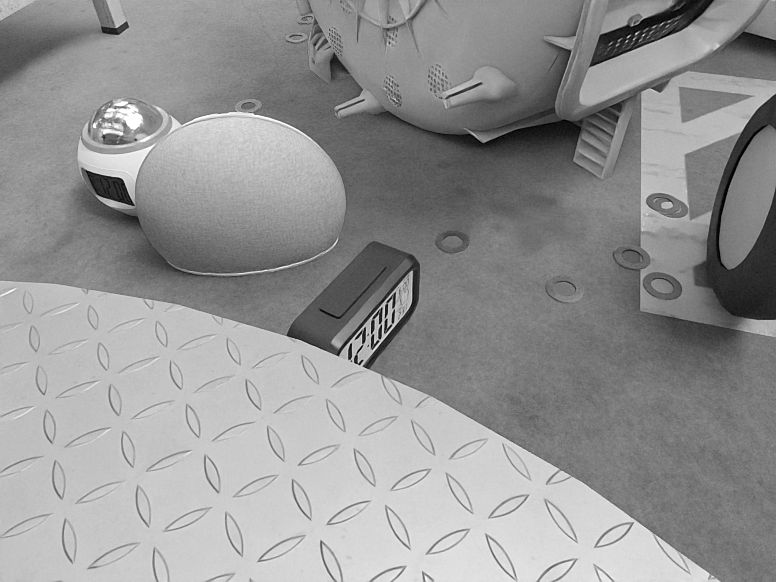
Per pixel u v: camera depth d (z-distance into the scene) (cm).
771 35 86.3
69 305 46.6
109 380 41.6
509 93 53.3
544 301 56.4
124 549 33.7
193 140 50.7
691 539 41.1
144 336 44.3
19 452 38.0
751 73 85.9
